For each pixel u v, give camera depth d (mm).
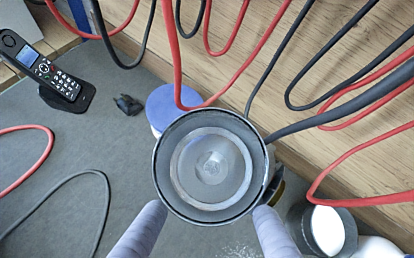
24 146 362
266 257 92
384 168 312
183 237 358
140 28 404
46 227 316
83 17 499
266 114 380
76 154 379
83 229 328
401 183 313
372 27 196
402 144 266
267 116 383
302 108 279
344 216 376
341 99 273
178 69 171
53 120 396
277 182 331
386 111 248
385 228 423
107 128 416
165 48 406
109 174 377
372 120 268
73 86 404
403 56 161
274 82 317
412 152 265
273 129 400
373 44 206
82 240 321
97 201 352
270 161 332
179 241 354
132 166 394
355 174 359
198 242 360
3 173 334
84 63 473
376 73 184
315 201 220
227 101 418
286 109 343
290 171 470
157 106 375
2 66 441
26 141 367
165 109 376
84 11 491
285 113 351
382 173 322
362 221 454
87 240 323
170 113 375
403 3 170
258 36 276
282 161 463
